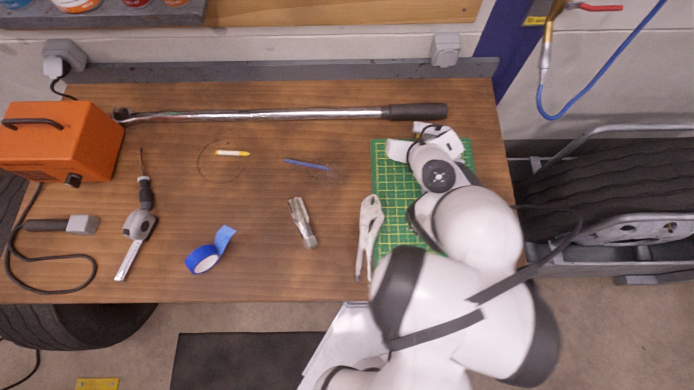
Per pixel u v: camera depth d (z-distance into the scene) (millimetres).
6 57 997
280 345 1599
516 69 1059
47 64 913
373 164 945
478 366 347
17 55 990
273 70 1016
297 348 1593
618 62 1035
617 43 964
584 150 1582
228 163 956
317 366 900
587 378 1534
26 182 1057
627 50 989
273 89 1049
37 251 870
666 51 994
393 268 361
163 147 978
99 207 912
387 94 1036
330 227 882
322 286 827
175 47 966
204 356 1586
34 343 1090
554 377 1537
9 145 814
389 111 964
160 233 883
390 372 381
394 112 961
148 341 1617
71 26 719
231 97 1040
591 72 1077
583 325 1616
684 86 1145
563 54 1002
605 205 1043
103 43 950
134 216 822
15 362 1591
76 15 695
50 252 868
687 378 1528
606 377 1534
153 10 718
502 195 909
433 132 811
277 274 840
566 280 1694
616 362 1556
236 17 851
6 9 725
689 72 1080
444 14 847
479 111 1008
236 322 1643
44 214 907
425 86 1045
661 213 955
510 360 334
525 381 339
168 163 959
